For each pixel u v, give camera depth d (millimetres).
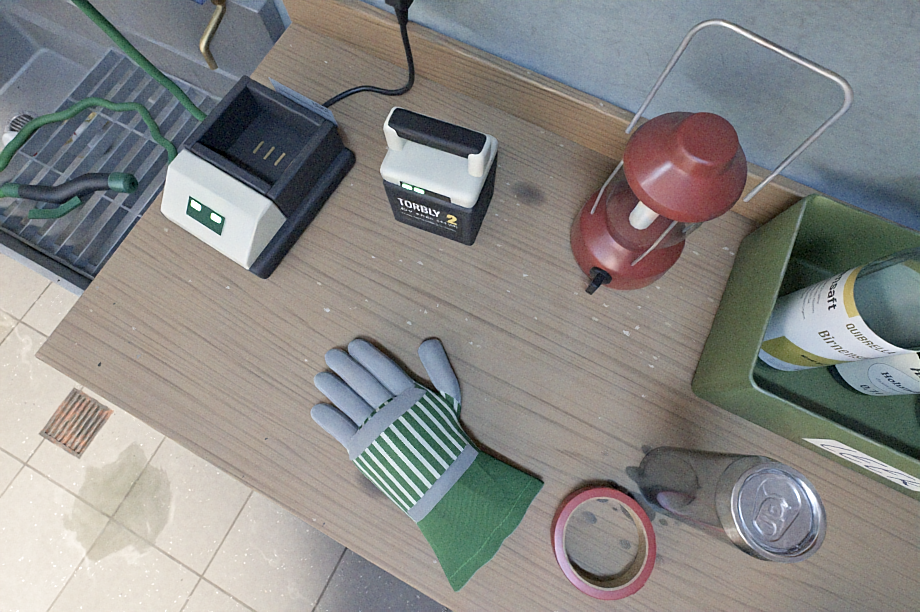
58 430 1300
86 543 1218
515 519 428
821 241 479
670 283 520
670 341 501
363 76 602
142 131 918
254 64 759
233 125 526
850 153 426
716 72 418
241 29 681
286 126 547
